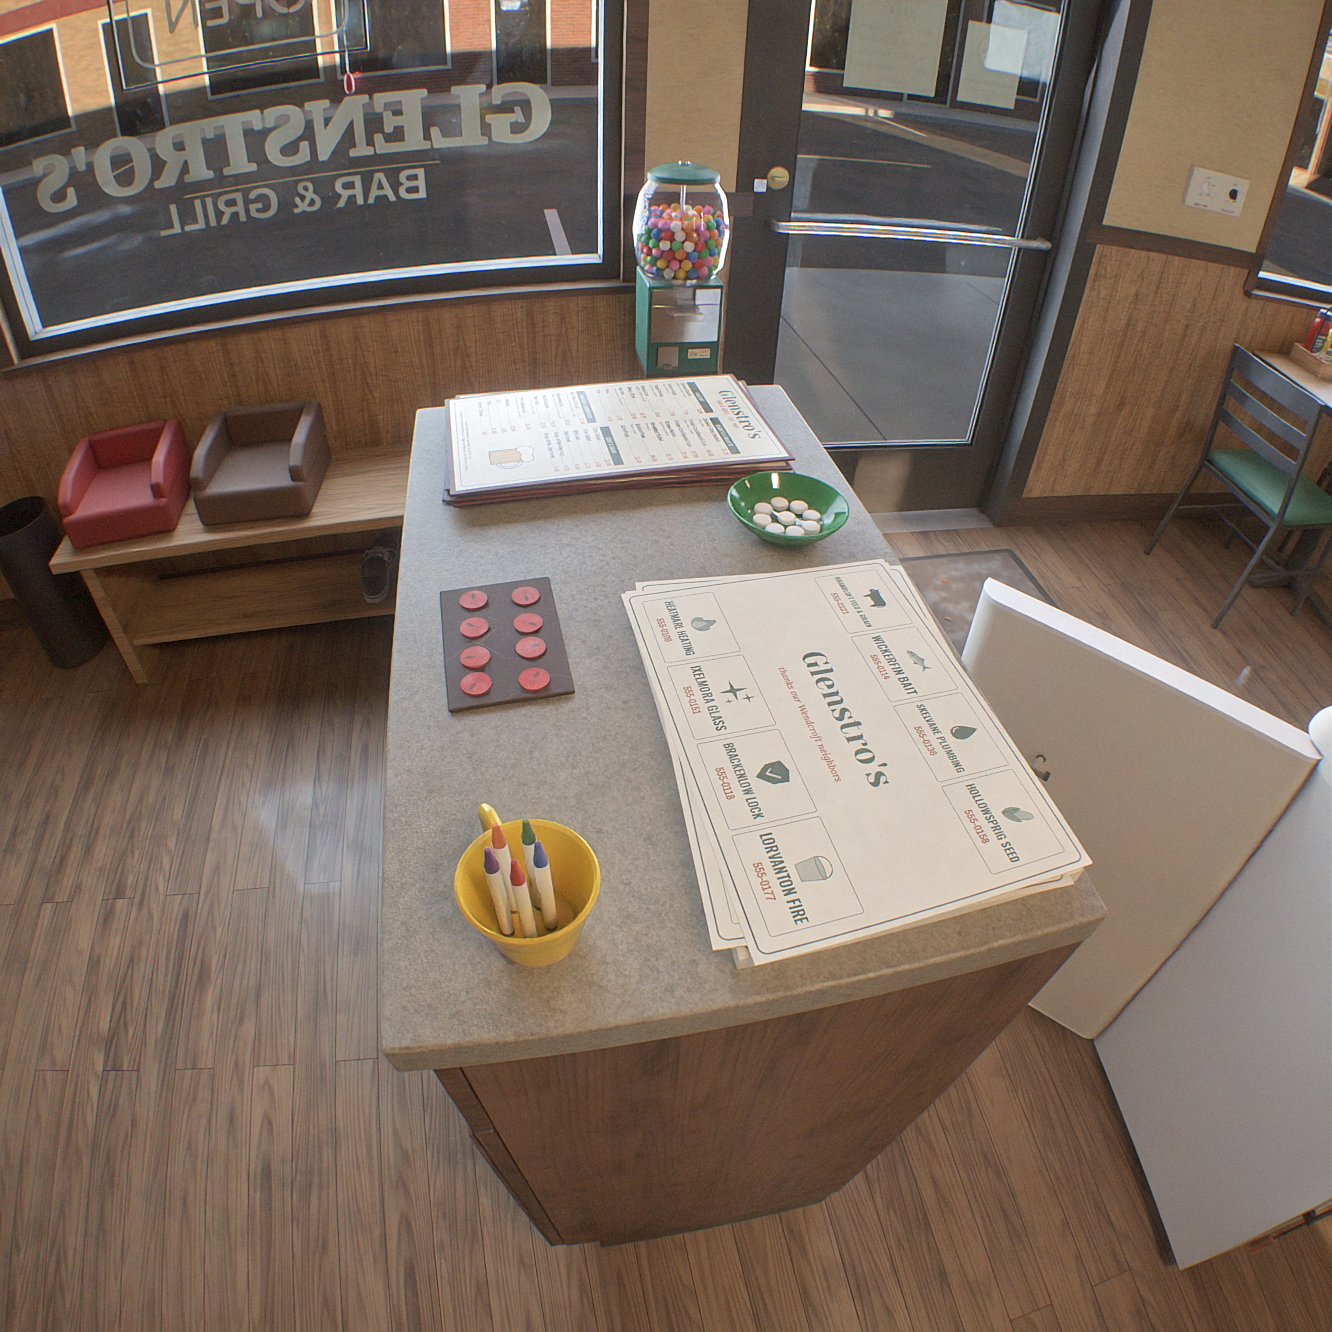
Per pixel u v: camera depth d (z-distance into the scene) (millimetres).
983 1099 1363
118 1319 963
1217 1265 1089
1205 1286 1065
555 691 639
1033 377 2366
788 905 495
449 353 1964
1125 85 1706
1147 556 2673
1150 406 2486
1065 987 1392
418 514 817
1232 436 2642
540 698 636
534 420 920
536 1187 744
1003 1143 1299
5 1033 1299
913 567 2521
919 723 609
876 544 807
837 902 497
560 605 720
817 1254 1167
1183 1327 1017
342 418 2017
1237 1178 967
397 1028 442
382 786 1844
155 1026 1371
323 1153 1242
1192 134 1820
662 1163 750
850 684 637
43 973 1410
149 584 2094
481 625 689
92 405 1799
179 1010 1402
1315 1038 862
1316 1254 1067
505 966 476
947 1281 1124
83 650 2058
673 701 617
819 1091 658
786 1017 503
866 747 591
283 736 1935
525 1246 1162
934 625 696
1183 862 1103
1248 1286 1050
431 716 620
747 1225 1204
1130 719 1065
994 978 546
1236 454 2359
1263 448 2097
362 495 1903
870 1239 1183
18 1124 1173
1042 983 587
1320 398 2086
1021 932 501
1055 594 2476
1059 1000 1418
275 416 1872
